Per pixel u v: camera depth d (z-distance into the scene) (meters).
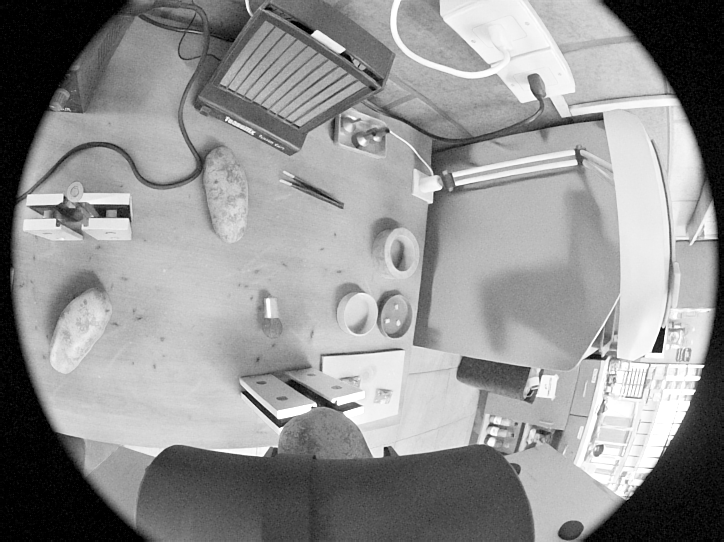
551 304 0.404
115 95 0.222
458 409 1.957
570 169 0.402
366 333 0.424
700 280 0.618
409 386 1.627
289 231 0.373
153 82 0.250
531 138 0.460
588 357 1.607
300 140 0.347
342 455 0.107
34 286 0.173
